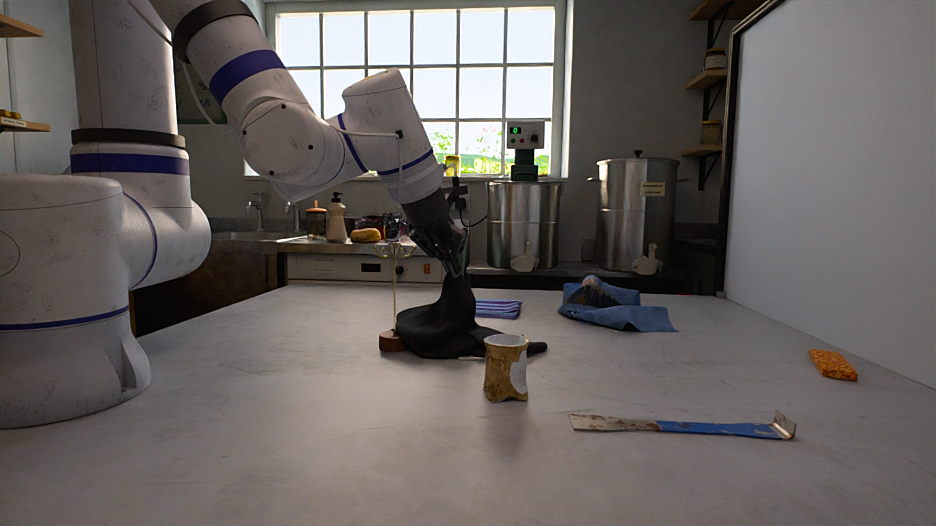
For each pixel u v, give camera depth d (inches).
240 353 32.29
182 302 68.35
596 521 15.47
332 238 65.65
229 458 19.02
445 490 17.05
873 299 31.98
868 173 32.70
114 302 24.40
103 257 23.68
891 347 30.37
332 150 25.35
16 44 67.00
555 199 73.28
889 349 30.53
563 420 22.75
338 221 65.97
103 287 23.73
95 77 27.57
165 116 29.85
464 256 75.38
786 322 42.04
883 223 31.27
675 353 33.43
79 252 22.65
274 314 43.73
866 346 32.51
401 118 28.65
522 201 71.41
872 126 32.44
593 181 77.22
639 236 70.32
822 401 25.36
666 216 70.64
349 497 16.58
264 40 23.95
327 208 65.77
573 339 36.66
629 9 80.91
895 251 30.23
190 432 21.13
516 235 72.07
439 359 31.53
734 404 24.84
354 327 39.46
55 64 72.88
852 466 18.97
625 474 18.21
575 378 28.33
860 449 20.32
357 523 15.23
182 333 37.04
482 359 31.33
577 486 17.39
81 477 17.59
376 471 18.21
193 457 19.06
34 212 21.40
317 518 15.45
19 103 67.59
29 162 69.19
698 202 82.85
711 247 68.68
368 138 28.67
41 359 21.93
